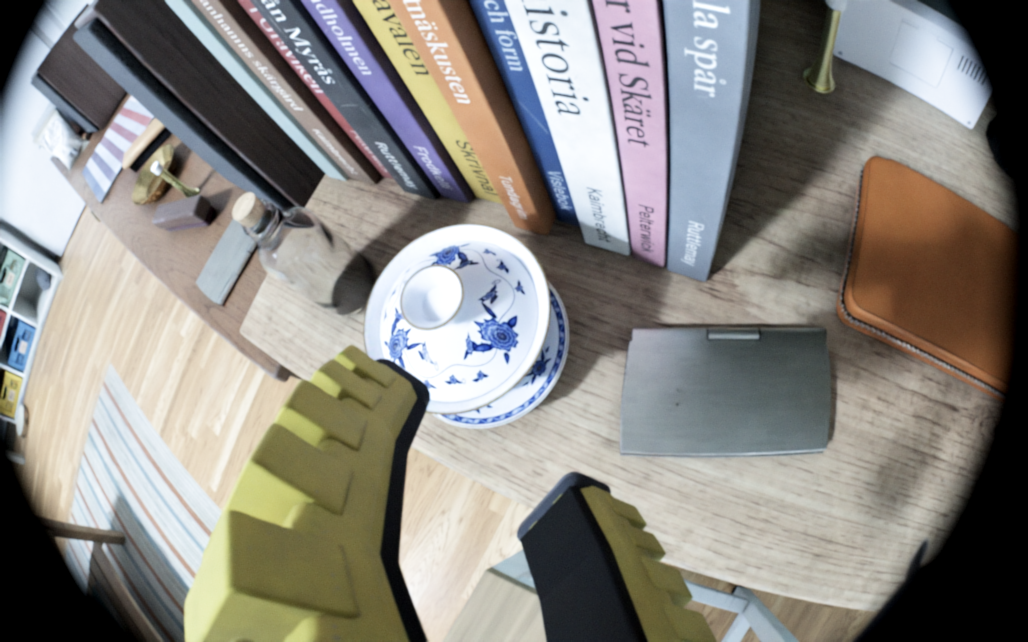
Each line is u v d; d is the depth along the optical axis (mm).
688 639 51
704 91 116
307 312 290
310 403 59
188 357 1212
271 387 1073
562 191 229
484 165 216
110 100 862
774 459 179
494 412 213
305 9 163
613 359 223
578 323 236
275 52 210
